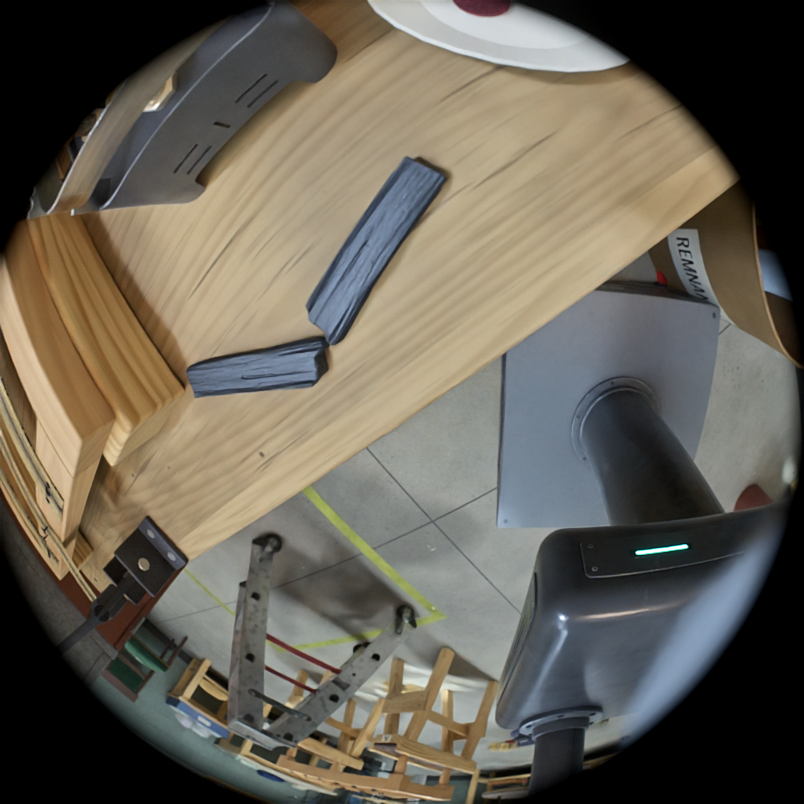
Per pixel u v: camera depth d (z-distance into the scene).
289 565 1.483
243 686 0.876
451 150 0.123
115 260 0.178
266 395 0.186
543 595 0.204
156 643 2.479
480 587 1.287
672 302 0.521
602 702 0.219
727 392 0.791
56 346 0.134
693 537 0.193
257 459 0.205
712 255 0.425
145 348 0.183
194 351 0.187
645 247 0.118
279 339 0.172
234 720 0.843
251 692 0.867
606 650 0.183
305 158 0.136
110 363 0.158
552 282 0.135
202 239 0.161
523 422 0.685
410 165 0.120
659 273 0.709
